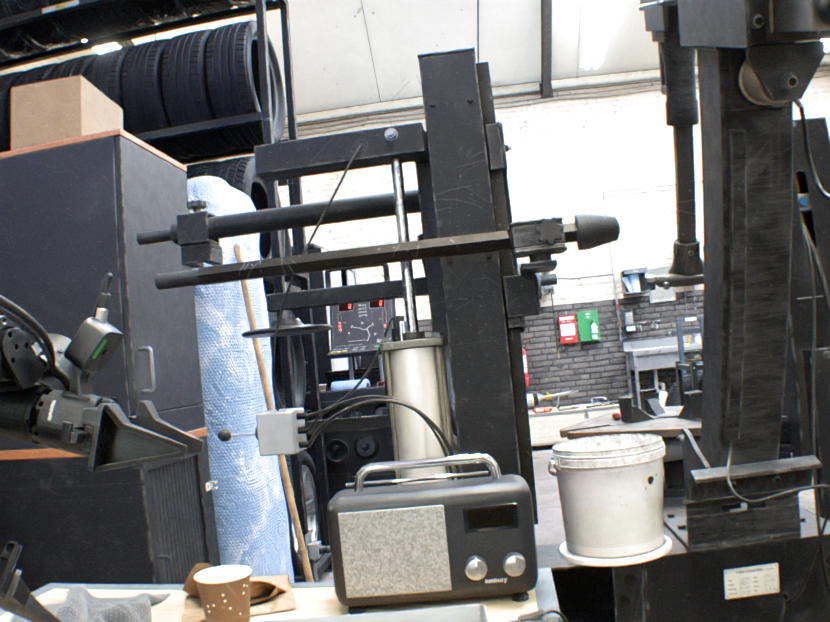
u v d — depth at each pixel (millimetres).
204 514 2053
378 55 7355
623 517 1377
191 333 2120
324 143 1526
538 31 7102
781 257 1176
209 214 1725
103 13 3532
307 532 3126
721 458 1323
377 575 865
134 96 3273
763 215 1154
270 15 6767
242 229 1707
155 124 3331
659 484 1417
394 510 869
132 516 1724
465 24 6999
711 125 1162
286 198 8143
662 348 6986
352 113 8067
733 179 1126
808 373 1494
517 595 870
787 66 957
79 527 1743
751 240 1171
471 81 1481
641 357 7047
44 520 1758
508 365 1438
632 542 1377
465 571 850
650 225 7576
